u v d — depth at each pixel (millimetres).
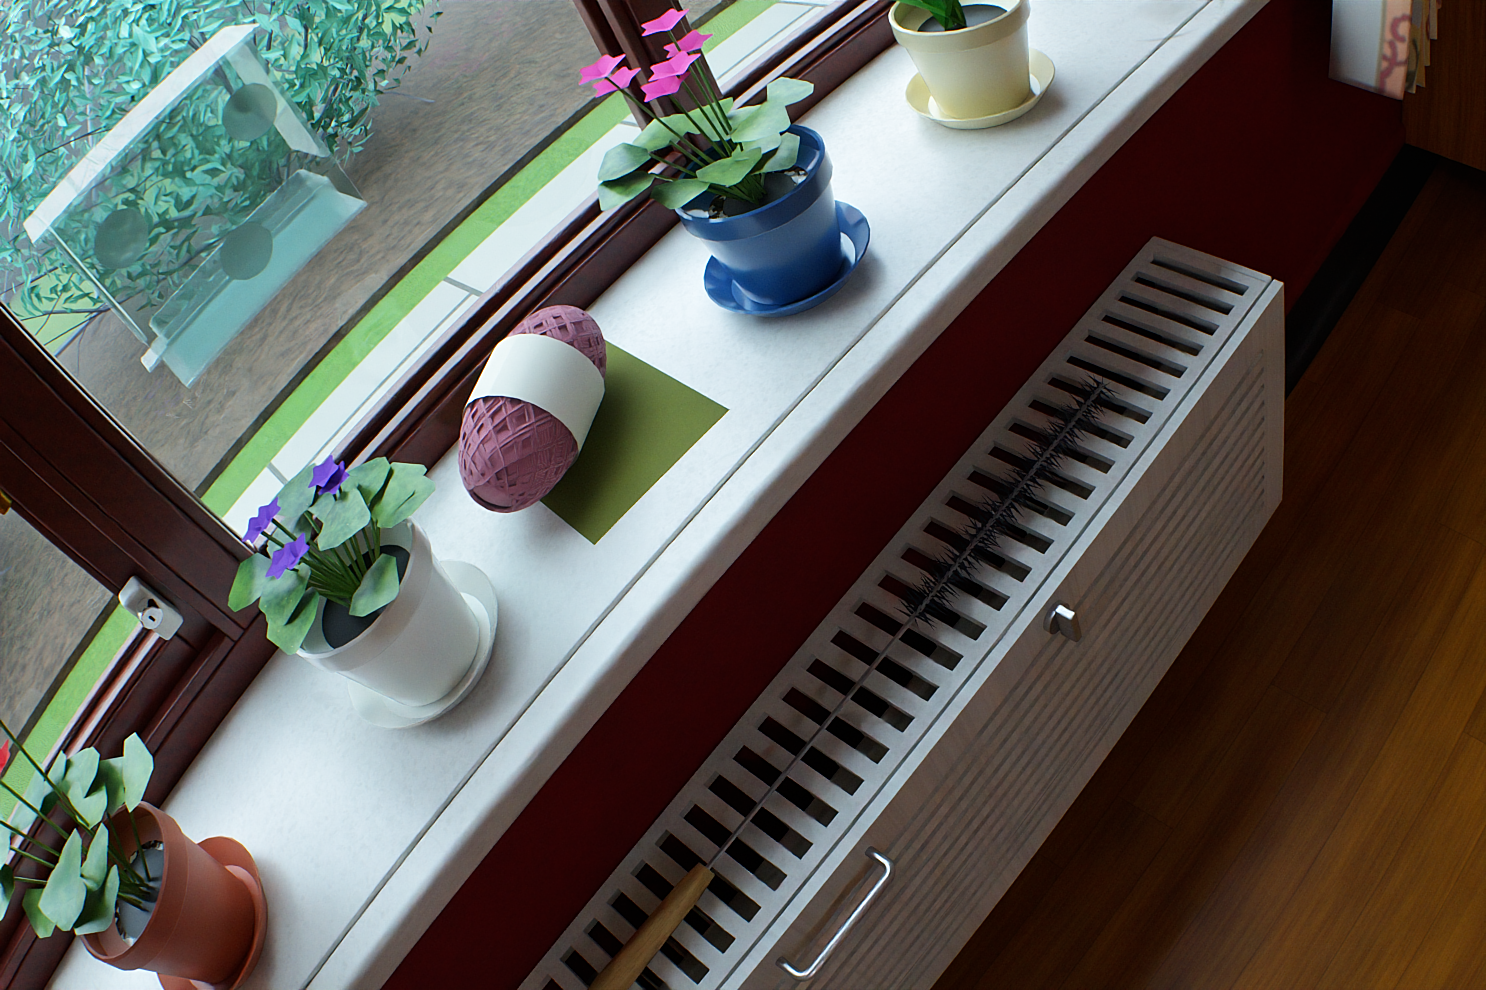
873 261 752
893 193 790
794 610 804
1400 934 993
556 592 671
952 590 798
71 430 525
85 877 491
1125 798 1155
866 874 779
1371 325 1388
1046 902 1120
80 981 622
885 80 885
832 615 834
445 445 776
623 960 701
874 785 753
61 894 455
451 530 730
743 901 776
